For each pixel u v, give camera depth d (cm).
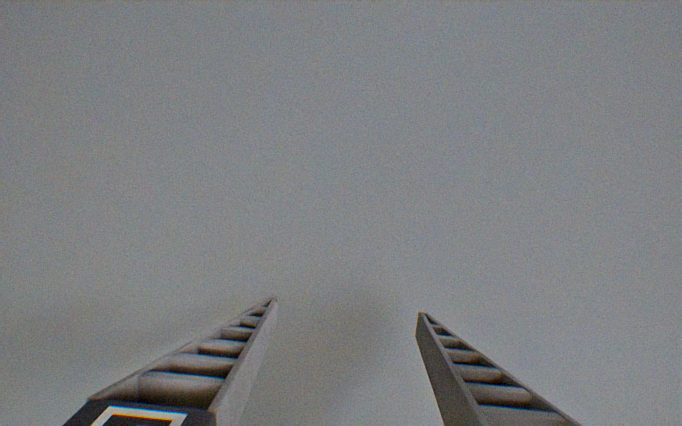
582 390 29.8
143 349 30.3
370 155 20.9
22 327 29.8
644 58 17.7
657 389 29.3
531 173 20.9
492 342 27.7
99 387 33.2
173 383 9.0
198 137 20.9
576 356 27.9
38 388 33.8
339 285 25.8
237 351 11.0
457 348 13.0
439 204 22.2
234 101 19.8
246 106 19.9
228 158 21.5
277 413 33.7
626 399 30.1
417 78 18.7
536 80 18.5
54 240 25.2
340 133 20.4
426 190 21.8
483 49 17.9
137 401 9.1
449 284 25.2
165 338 29.5
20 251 25.8
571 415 31.5
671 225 22.0
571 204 21.7
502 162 20.7
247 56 18.7
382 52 18.2
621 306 25.3
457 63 18.3
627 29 17.2
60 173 22.6
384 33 17.8
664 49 17.5
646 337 26.6
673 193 21.0
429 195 21.9
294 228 23.6
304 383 31.3
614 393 29.8
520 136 19.9
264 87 19.4
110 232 24.6
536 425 8.9
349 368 30.1
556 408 9.3
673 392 29.3
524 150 20.3
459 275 24.8
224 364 10.0
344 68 18.7
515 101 19.0
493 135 20.0
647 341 26.8
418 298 26.0
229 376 9.3
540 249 23.4
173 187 22.6
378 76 18.8
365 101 19.4
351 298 26.3
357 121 20.0
